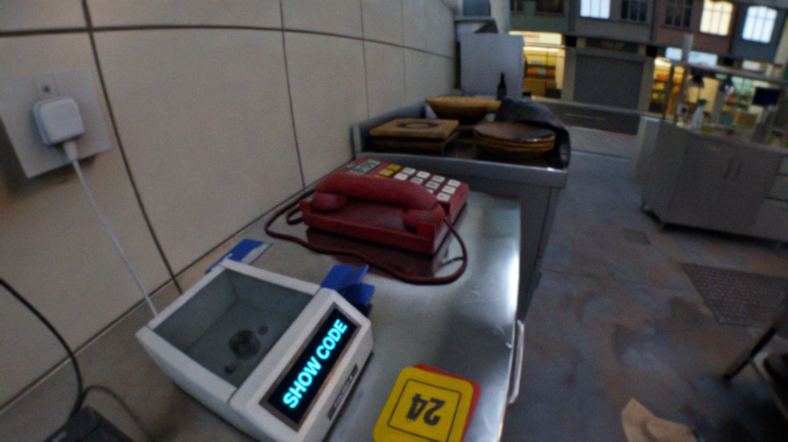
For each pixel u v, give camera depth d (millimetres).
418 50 1067
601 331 1146
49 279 181
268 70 421
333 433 166
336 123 634
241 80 376
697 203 1585
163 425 156
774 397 535
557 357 1071
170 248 314
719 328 983
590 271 1543
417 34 1026
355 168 480
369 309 274
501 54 1581
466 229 397
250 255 364
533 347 1139
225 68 345
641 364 943
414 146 668
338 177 386
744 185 1362
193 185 337
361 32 657
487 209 447
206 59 314
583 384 933
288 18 428
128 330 236
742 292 1141
